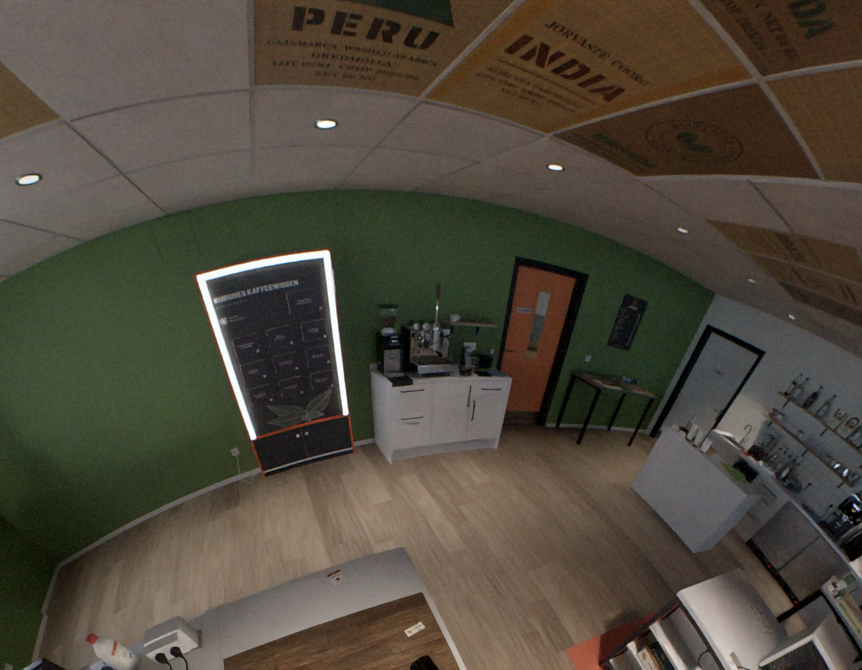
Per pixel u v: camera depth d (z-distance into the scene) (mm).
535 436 3429
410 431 2706
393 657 1055
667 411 3412
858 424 1184
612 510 2812
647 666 1624
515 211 1156
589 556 2488
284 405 2328
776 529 2351
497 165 579
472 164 603
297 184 747
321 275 1382
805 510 1967
